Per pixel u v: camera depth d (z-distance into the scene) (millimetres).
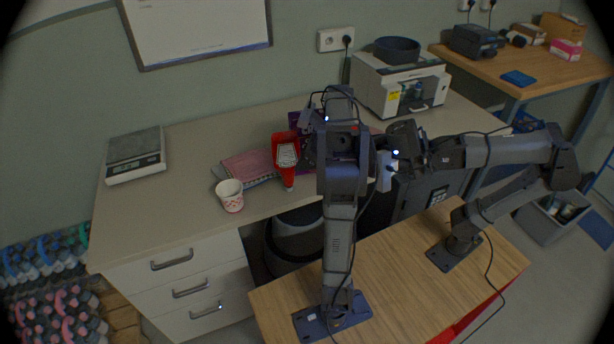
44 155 1064
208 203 884
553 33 1551
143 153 989
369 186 1341
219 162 1028
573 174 514
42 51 849
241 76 1218
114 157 977
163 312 1011
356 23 1267
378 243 836
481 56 1309
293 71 1298
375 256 805
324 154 473
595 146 1776
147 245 773
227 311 1184
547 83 1169
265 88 1297
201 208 870
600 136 1721
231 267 997
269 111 1280
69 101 991
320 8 1163
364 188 482
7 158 993
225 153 1065
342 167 485
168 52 1036
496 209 649
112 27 910
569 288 1373
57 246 1110
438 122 1186
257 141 1116
